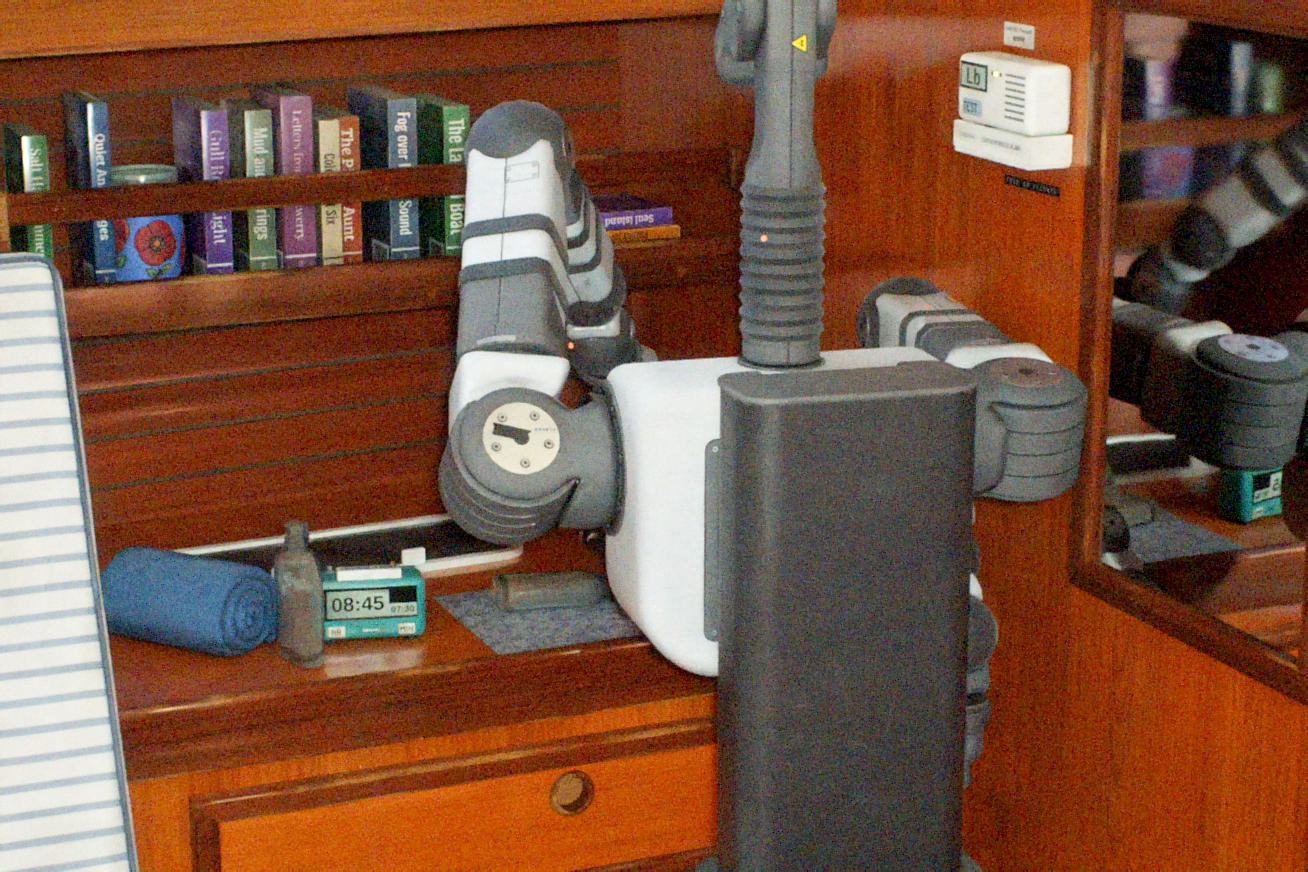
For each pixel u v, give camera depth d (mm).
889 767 1958
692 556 1997
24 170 2608
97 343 2860
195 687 2376
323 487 3005
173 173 2704
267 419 2967
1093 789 2336
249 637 2450
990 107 2294
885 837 1972
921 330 2288
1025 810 2450
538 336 2056
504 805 2375
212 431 2931
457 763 2339
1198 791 2186
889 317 2366
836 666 1926
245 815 2267
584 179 2804
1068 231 2281
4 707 2046
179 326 2654
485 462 1996
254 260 2732
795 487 1882
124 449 2881
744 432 1876
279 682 2390
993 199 2391
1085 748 2342
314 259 2737
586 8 2578
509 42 3072
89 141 2607
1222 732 2145
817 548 1899
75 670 2076
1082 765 2349
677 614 2006
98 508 2873
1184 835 2211
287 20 2409
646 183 3109
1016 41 2326
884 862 1977
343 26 2446
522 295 2076
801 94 1991
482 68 3062
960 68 2335
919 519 1915
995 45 2360
